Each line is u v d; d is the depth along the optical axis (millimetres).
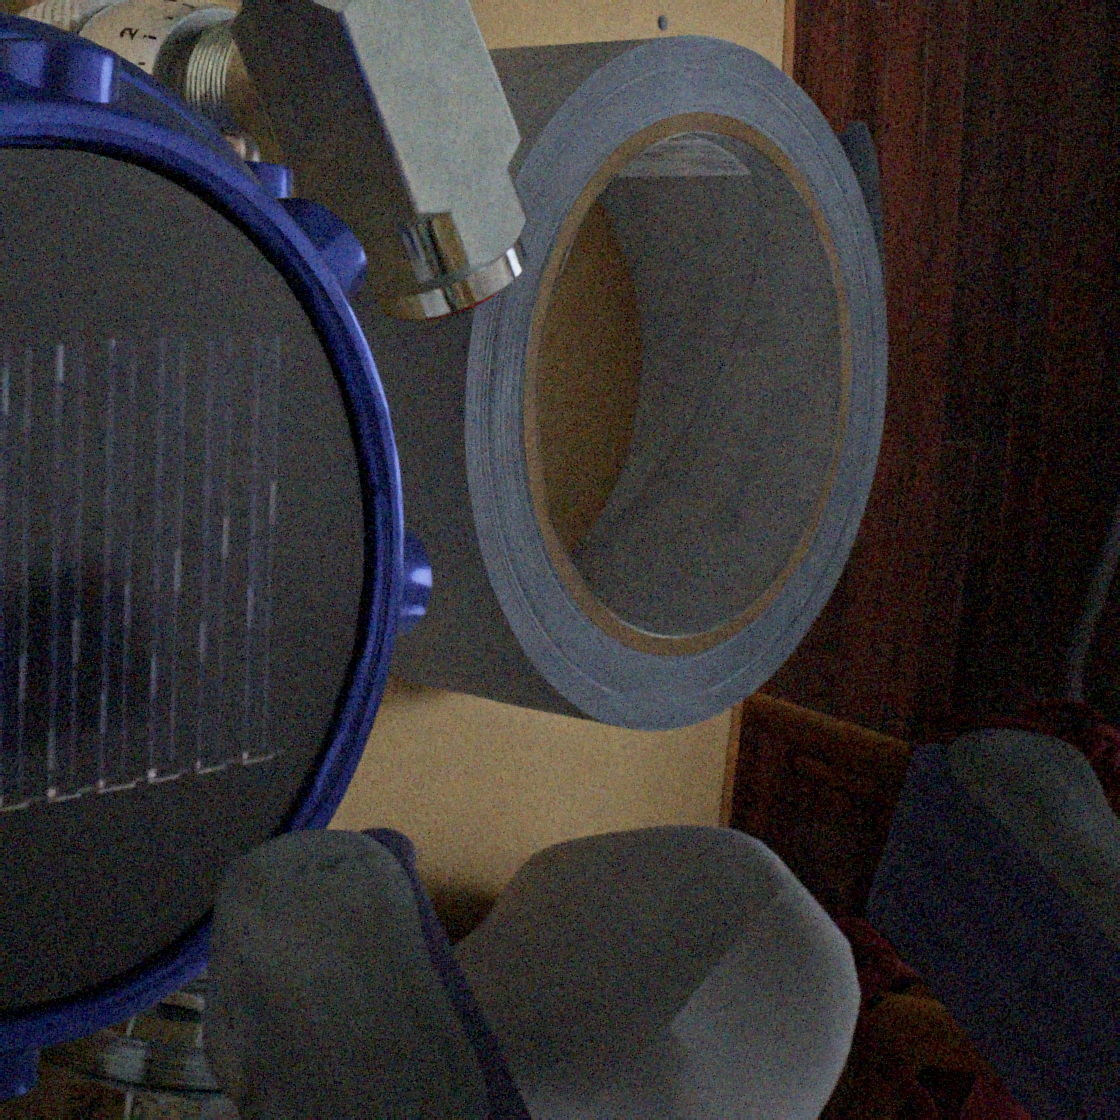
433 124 243
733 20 404
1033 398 1918
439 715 349
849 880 1721
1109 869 120
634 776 383
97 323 153
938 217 1800
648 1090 289
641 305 382
